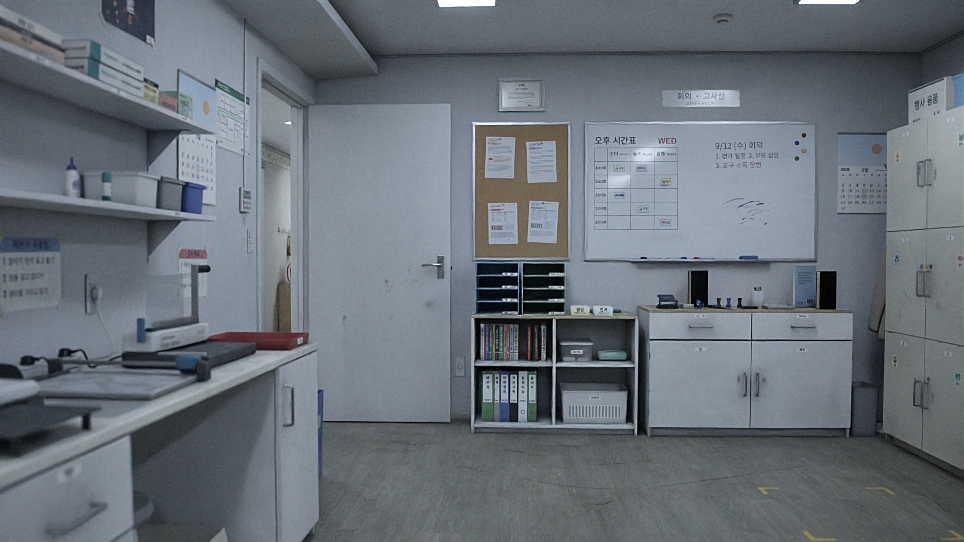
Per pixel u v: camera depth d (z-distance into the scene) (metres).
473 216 4.837
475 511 3.090
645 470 3.687
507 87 4.806
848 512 3.030
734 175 4.730
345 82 4.885
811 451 4.017
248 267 3.712
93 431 1.348
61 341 2.173
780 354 4.314
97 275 2.352
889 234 4.143
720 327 4.333
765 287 4.746
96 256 2.360
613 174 4.778
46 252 2.098
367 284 4.743
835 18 4.008
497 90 4.824
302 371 2.619
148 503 1.758
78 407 1.370
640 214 4.774
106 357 2.360
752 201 4.727
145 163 2.673
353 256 4.742
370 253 4.738
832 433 4.355
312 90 4.828
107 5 2.396
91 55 1.944
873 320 4.461
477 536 2.808
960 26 4.077
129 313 2.567
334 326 4.756
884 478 3.495
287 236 9.521
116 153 2.475
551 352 4.629
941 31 4.181
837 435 4.353
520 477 3.576
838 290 4.718
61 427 1.376
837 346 4.292
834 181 4.703
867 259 4.701
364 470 3.686
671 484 3.452
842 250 4.710
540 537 2.797
